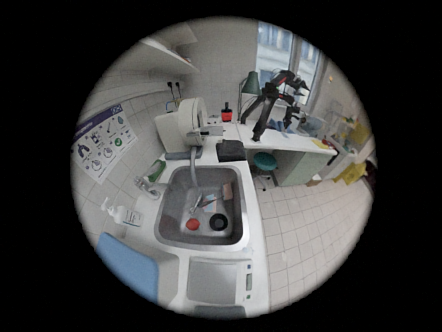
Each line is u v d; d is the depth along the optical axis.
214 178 0.560
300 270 0.504
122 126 0.247
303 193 1.267
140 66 0.185
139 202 0.339
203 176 0.545
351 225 0.605
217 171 0.514
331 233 0.693
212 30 0.289
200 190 0.618
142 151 0.398
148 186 0.294
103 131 0.161
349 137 0.896
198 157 0.529
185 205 0.535
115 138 0.222
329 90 0.537
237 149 0.561
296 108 0.486
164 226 0.313
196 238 0.379
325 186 1.307
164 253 0.190
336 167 0.990
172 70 0.416
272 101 0.464
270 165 1.056
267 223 1.016
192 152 0.481
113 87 0.123
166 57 0.203
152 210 0.322
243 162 0.527
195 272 0.164
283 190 1.342
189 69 0.489
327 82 0.470
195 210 0.521
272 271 0.589
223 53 0.493
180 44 0.353
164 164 0.471
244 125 0.917
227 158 0.513
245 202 0.362
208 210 0.490
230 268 0.177
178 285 0.139
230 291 0.124
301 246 0.722
